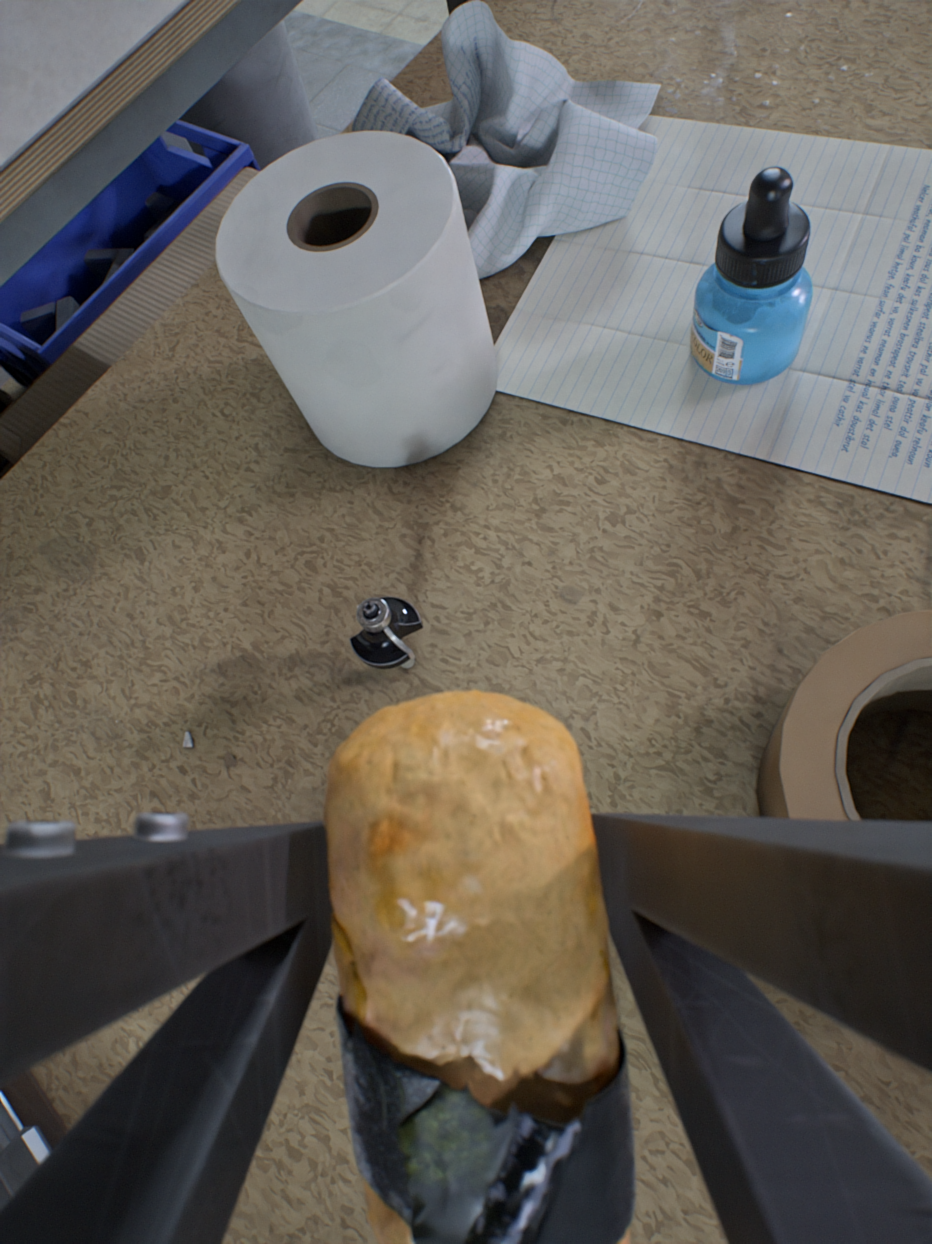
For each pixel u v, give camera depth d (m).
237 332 0.458
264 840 0.074
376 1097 0.078
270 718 0.355
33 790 0.363
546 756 0.079
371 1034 0.078
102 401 0.456
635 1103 0.270
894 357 0.368
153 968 0.054
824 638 0.322
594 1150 0.078
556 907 0.077
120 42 0.433
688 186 0.437
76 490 0.432
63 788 0.360
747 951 0.057
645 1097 0.270
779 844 0.051
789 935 0.051
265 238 0.328
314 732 0.348
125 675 0.378
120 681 0.377
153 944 0.054
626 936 0.089
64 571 0.411
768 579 0.337
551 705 0.333
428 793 0.076
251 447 0.421
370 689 0.351
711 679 0.324
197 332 0.465
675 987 0.076
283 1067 0.079
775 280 0.328
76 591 0.404
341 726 0.347
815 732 0.260
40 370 1.055
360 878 0.077
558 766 0.079
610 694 0.330
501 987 0.075
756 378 0.371
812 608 0.328
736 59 0.472
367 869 0.076
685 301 0.405
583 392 0.394
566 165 0.405
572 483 0.375
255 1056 0.071
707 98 0.464
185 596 0.390
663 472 0.368
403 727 0.082
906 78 0.440
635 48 0.494
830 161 0.425
